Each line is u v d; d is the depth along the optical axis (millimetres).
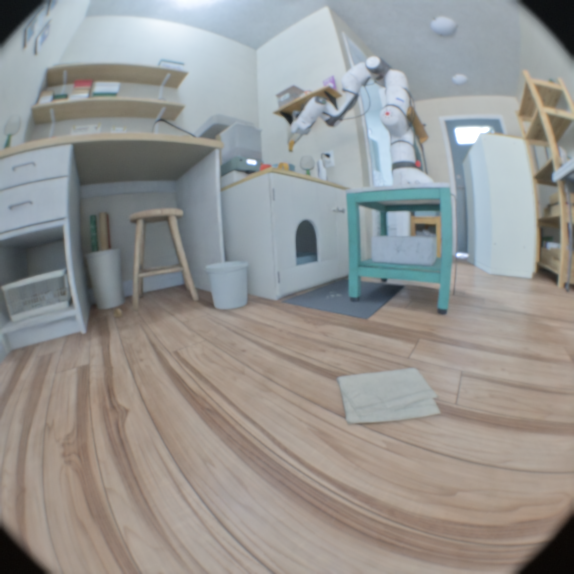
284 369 457
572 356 204
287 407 341
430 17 661
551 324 379
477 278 1129
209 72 1323
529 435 136
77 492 116
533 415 162
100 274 919
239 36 1303
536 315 474
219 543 117
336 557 99
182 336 640
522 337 385
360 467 210
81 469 155
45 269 824
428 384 341
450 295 848
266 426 300
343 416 308
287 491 189
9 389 225
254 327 695
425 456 199
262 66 1580
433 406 279
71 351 490
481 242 1417
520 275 1052
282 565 96
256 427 298
